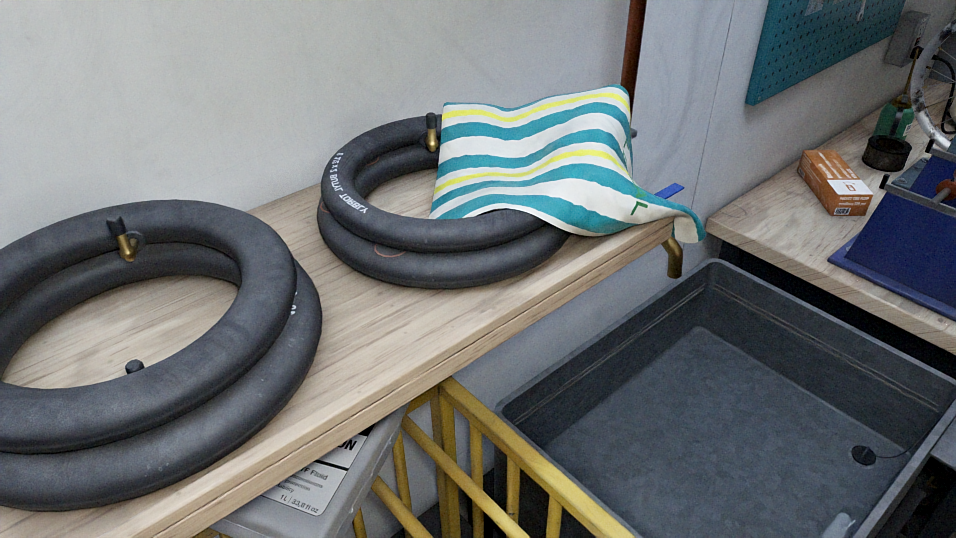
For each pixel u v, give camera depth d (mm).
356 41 648
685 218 625
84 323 524
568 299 566
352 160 617
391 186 686
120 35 510
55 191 530
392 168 676
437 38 711
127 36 513
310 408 453
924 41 1794
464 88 770
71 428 359
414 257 536
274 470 420
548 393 1102
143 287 559
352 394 447
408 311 531
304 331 466
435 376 489
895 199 1117
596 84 928
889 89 1779
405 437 1014
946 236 1078
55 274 515
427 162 694
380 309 534
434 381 491
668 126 1107
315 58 628
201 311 534
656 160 1132
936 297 1130
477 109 667
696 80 1100
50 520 386
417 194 673
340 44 638
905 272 1154
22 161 504
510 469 796
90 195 549
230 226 504
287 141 649
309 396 461
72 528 382
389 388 459
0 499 373
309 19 606
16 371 482
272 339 430
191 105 571
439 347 481
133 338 509
